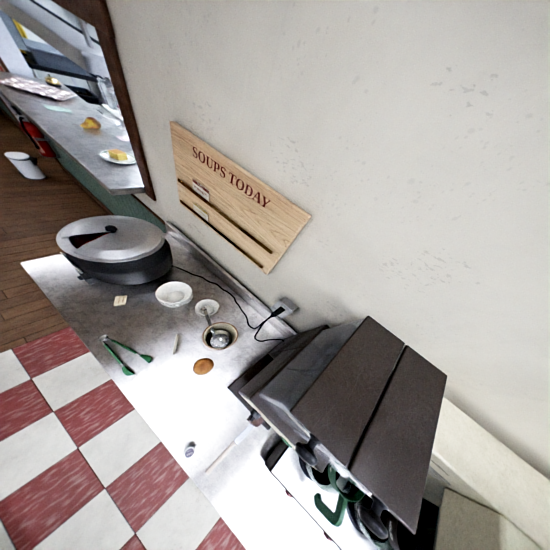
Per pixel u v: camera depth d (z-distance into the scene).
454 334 0.413
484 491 0.377
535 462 0.479
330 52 0.276
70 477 0.981
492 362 0.397
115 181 0.960
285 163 0.424
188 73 0.444
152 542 0.937
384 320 0.515
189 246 1.044
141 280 0.804
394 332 0.518
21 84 1.249
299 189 0.441
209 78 0.418
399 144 0.288
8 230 1.677
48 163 2.345
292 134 0.378
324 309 0.658
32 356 1.220
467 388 0.476
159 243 0.753
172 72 0.470
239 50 0.348
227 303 0.972
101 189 1.695
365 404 0.312
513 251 0.279
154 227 0.790
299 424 0.297
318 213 0.447
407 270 0.394
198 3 0.345
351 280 0.505
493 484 0.391
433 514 0.619
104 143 1.143
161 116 0.595
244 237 0.672
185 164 0.635
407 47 0.231
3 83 1.180
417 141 0.274
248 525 0.544
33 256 1.605
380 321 0.527
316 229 0.478
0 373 1.131
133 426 1.165
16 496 0.901
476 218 0.283
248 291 0.938
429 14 0.210
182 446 0.602
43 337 1.296
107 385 1.244
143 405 0.633
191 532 0.991
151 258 0.738
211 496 0.556
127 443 1.114
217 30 0.352
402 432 0.302
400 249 0.378
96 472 1.016
